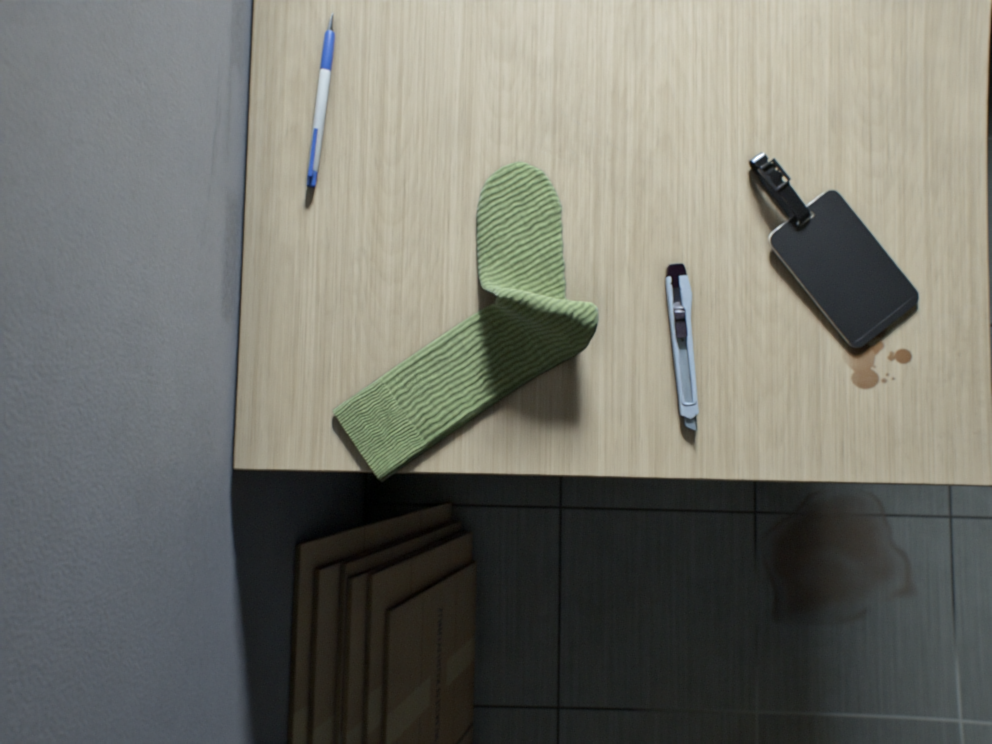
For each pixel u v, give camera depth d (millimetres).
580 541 1401
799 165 635
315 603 867
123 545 438
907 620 1393
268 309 624
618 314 625
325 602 881
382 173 633
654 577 1397
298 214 630
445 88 638
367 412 613
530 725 1376
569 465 615
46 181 354
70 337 377
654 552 1400
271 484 744
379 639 975
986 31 643
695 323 624
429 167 633
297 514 853
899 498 1409
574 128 636
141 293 454
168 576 503
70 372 378
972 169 635
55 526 368
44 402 356
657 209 631
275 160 633
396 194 631
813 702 1382
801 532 1403
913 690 1384
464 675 1319
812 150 636
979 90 640
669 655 1387
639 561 1399
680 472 615
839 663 1387
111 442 421
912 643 1390
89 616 402
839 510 1407
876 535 1404
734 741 1376
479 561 1397
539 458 616
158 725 493
